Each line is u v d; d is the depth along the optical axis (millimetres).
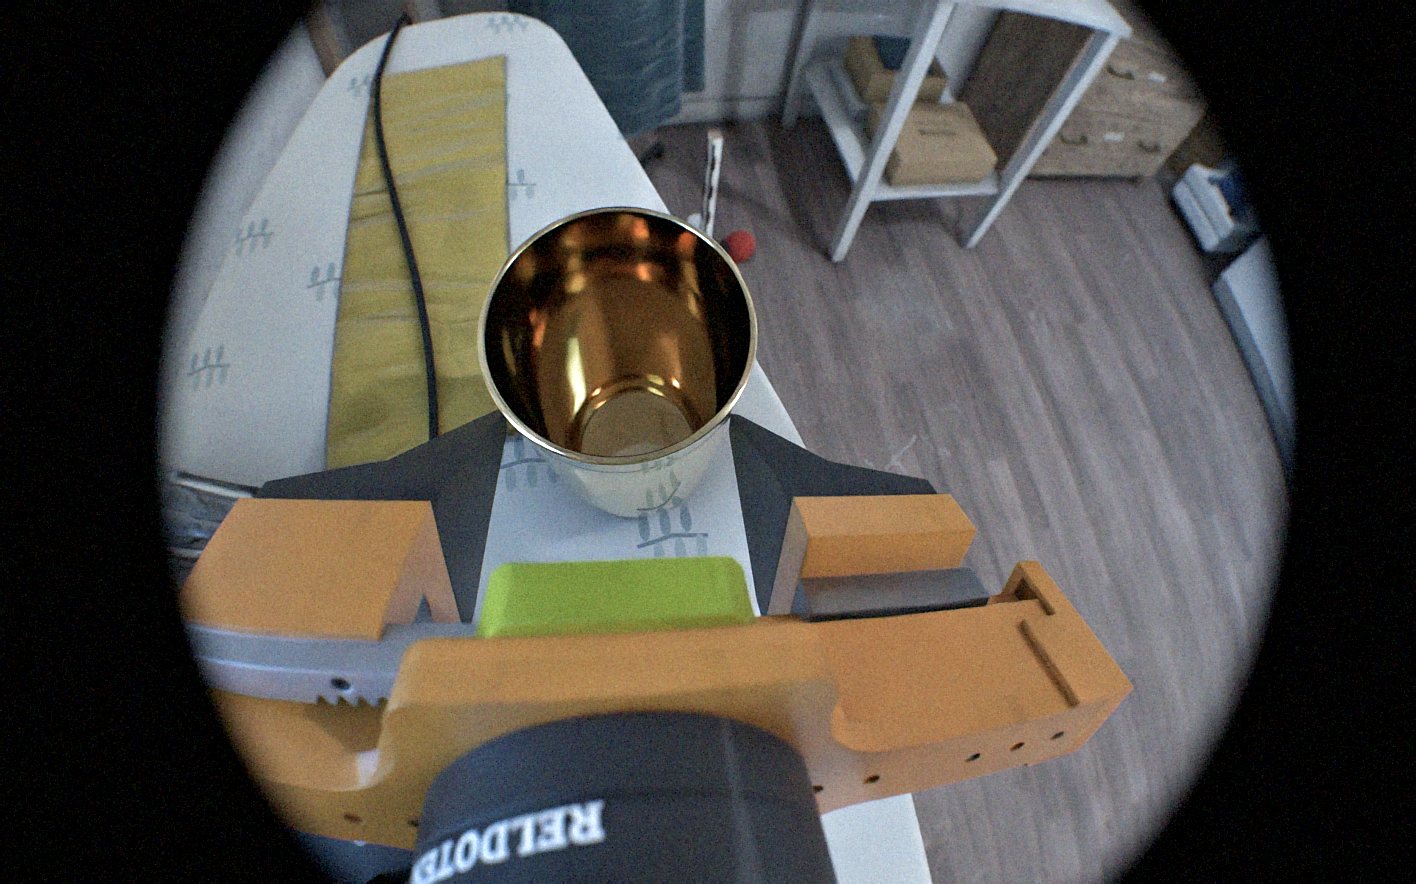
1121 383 1417
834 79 1406
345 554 75
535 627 57
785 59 1453
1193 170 1614
